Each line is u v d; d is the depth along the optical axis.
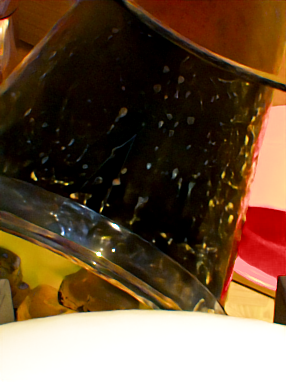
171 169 0.132
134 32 0.151
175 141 0.136
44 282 0.143
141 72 0.142
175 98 0.142
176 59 0.148
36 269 0.137
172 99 0.141
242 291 0.479
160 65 0.145
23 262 0.136
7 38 0.280
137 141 0.131
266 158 0.263
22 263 0.137
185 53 0.150
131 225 0.121
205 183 0.138
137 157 0.129
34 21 0.306
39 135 0.128
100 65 0.143
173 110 0.140
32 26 0.310
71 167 0.123
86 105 0.134
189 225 0.130
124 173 0.126
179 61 0.148
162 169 0.131
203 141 0.141
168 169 0.132
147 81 0.141
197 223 0.133
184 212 0.130
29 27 0.312
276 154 0.261
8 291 0.082
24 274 0.144
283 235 0.342
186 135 0.139
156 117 0.137
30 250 0.127
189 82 0.146
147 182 0.127
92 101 0.135
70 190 0.120
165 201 0.128
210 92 0.149
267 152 0.264
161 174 0.130
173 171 0.132
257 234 0.339
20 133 0.130
